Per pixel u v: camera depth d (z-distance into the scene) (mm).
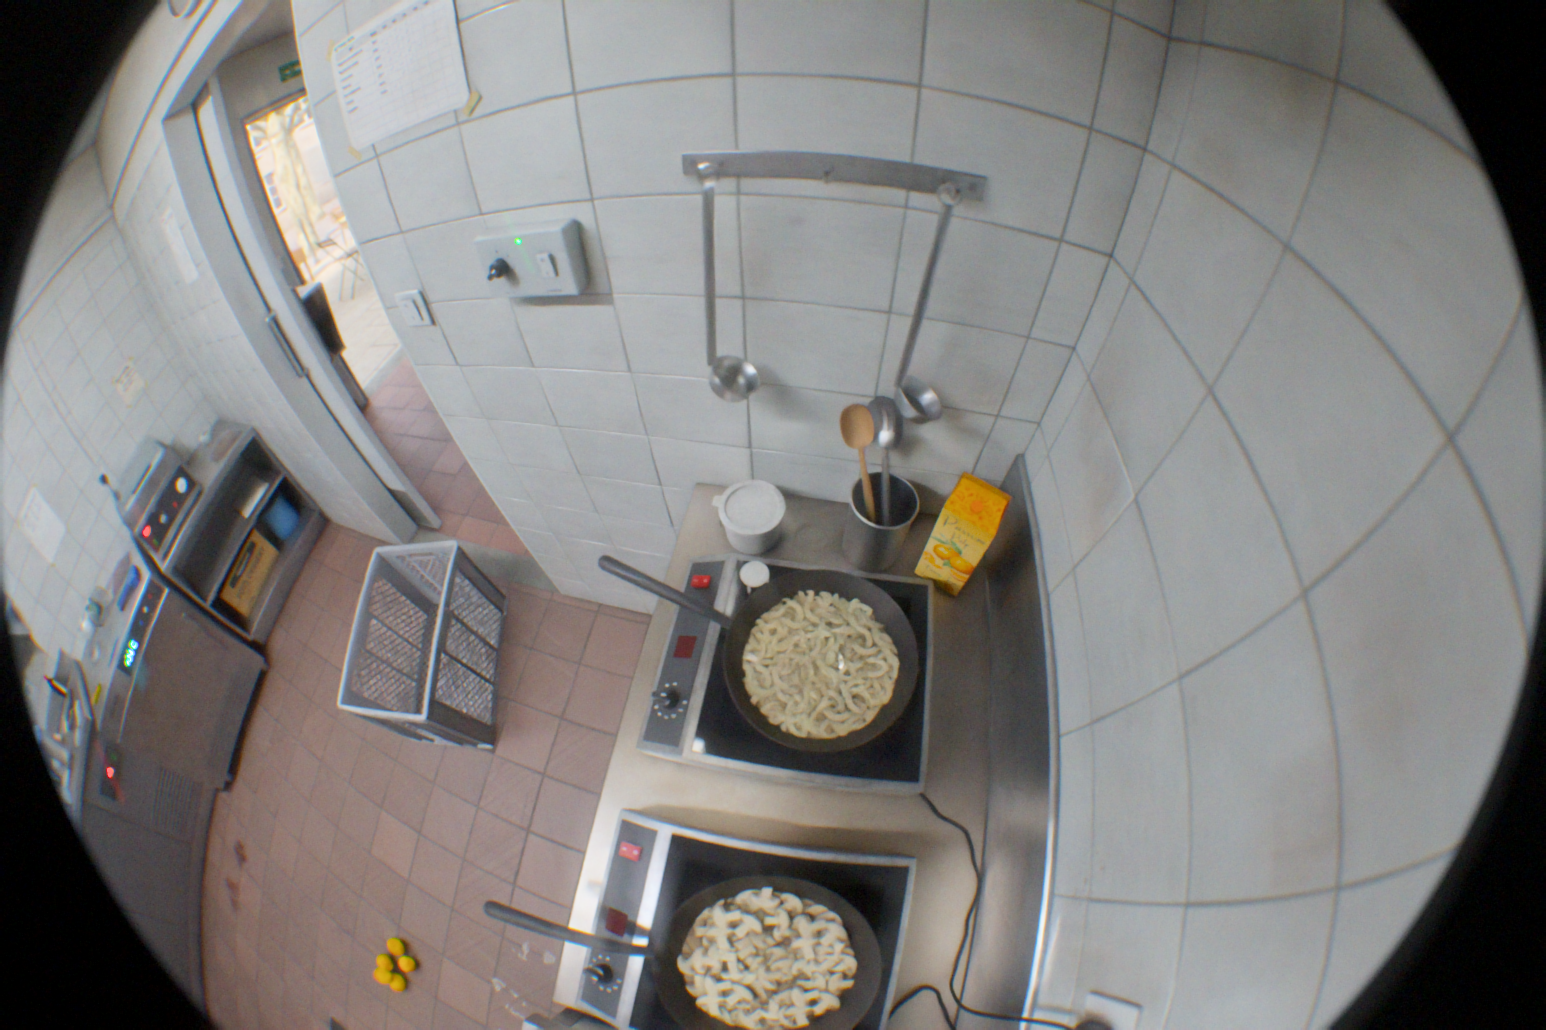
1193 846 197
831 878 458
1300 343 186
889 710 574
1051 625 565
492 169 510
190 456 1147
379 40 315
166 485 810
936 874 519
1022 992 275
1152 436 395
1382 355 109
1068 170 408
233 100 703
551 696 1429
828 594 698
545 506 1187
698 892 445
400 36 320
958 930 455
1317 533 171
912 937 457
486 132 464
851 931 398
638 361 761
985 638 760
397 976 626
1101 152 377
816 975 360
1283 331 203
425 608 1561
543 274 596
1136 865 249
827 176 408
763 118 443
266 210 1282
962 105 388
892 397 732
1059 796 421
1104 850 303
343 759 1146
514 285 621
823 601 693
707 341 628
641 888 449
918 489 886
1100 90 321
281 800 942
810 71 392
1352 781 83
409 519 1788
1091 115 348
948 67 358
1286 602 191
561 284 613
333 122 406
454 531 1845
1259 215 205
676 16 351
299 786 1013
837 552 877
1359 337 127
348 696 1004
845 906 406
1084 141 374
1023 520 702
